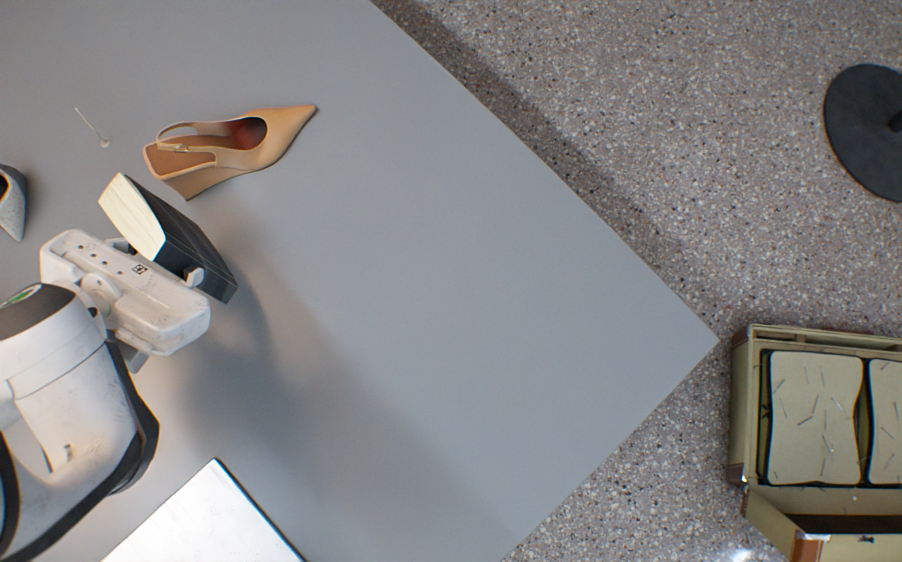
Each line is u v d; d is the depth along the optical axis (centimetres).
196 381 100.2
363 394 99.9
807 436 158.9
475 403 99.6
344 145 108.2
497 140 108.4
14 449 97.7
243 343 101.5
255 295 103.0
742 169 191.7
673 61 199.2
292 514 96.2
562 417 99.2
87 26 113.8
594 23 201.8
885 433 158.8
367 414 99.3
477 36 200.6
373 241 104.8
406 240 104.8
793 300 183.4
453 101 109.8
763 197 189.9
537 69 198.2
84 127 109.3
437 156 107.8
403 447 98.3
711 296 183.7
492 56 199.1
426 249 104.5
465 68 198.2
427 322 102.2
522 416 99.2
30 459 97.5
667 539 170.0
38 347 57.3
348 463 97.8
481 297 103.0
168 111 109.7
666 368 100.7
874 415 159.8
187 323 76.5
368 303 102.8
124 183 81.8
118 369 62.9
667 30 201.6
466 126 108.9
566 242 104.8
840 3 205.5
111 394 61.2
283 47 112.1
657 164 191.9
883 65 200.5
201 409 99.3
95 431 59.7
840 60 200.5
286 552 93.9
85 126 109.3
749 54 200.2
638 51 199.8
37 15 114.6
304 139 108.4
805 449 158.2
